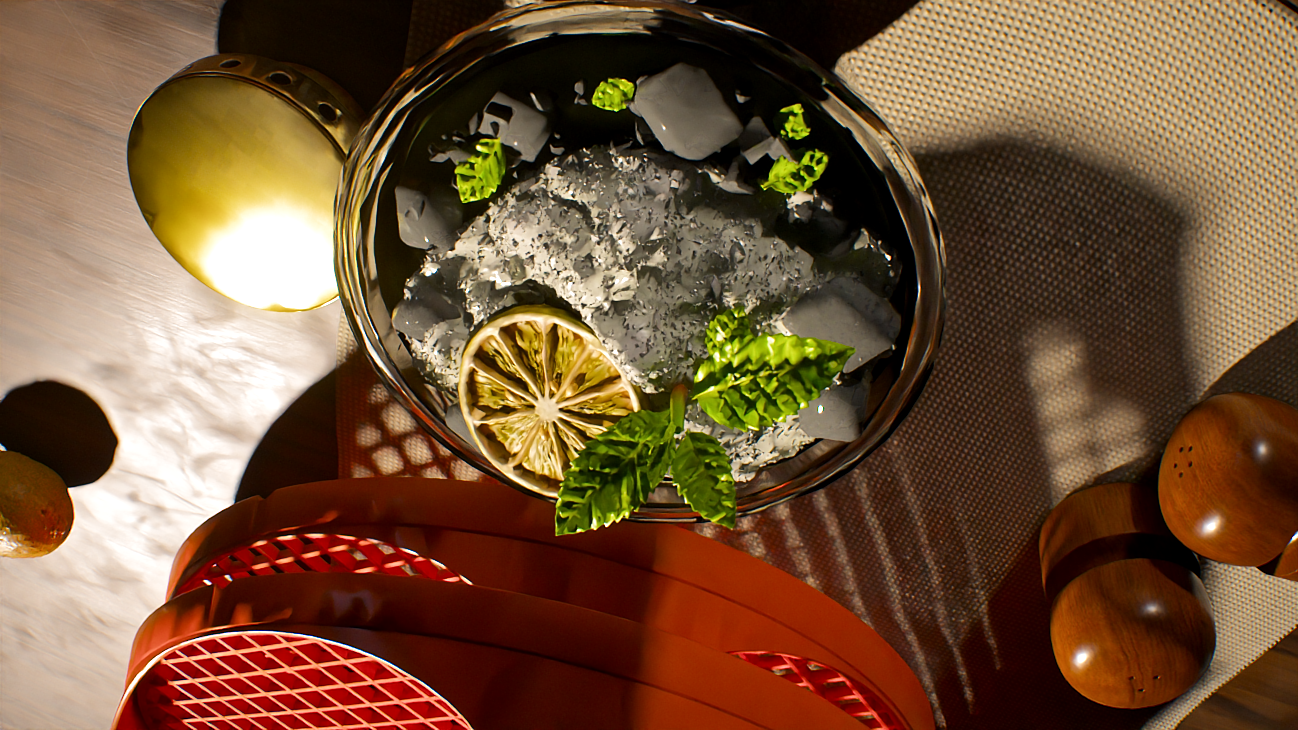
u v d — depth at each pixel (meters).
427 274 0.165
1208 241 0.264
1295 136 0.241
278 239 0.281
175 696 0.380
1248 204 0.256
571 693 0.279
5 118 0.321
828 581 0.375
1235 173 0.251
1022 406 0.310
